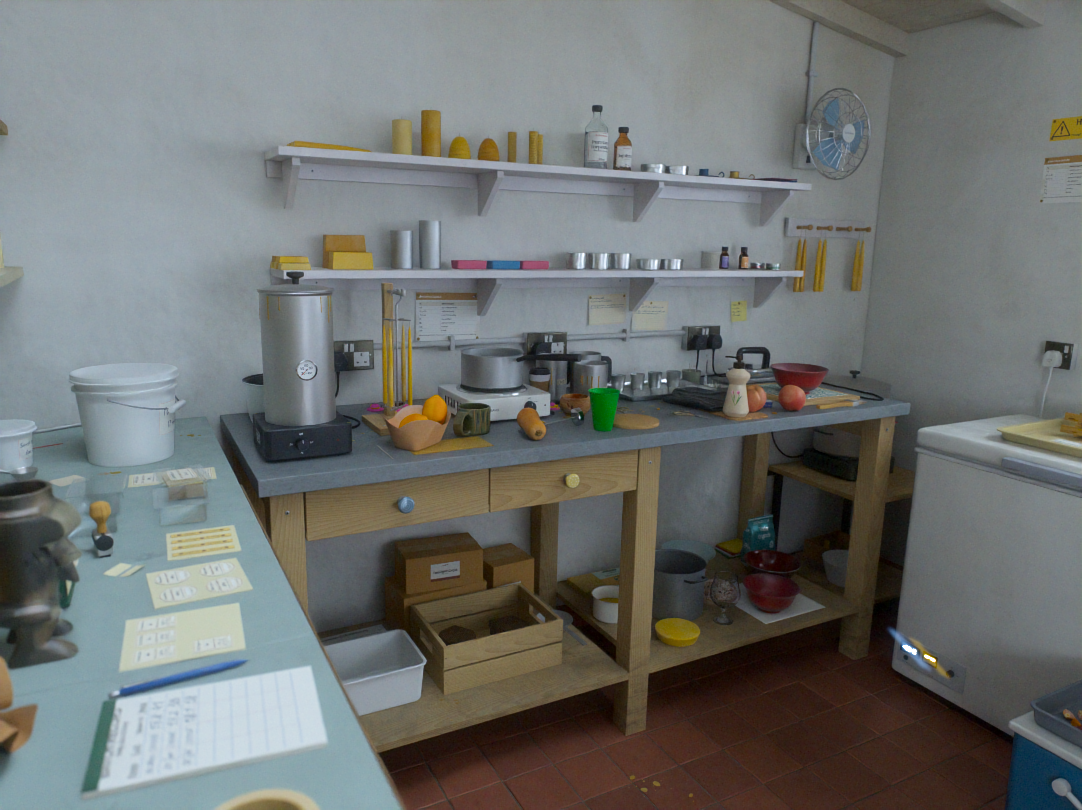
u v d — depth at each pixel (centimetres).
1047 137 261.2
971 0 267.6
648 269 256.8
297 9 205.1
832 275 316.0
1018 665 218.3
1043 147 262.5
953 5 273.5
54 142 185.7
